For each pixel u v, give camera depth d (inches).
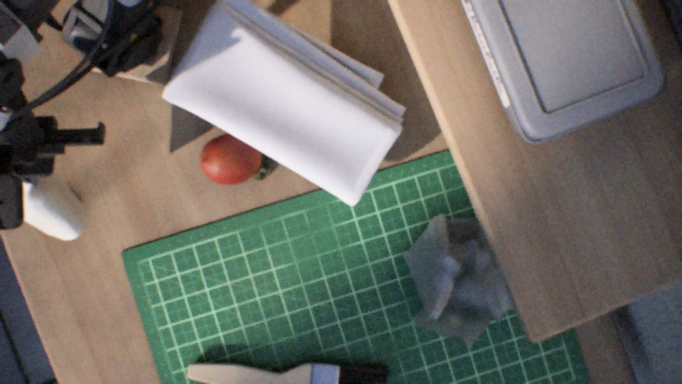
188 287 44.78
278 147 41.83
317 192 44.95
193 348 44.68
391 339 44.70
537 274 27.65
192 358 44.66
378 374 44.14
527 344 44.70
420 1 27.94
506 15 25.54
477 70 27.87
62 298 44.88
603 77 25.48
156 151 45.14
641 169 27.76
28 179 39.20
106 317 44.84
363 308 44.75
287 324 44.72
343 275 44.81
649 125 27.81
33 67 45.29
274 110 41.79
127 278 44.91
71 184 45.08
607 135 27.80
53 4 31.11
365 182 42.84
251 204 45.05
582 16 25.54
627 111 27.83
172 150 45.14
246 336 44.70
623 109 25.84
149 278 44.80
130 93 45.24
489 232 27.73
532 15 25.54
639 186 27.74
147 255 44.84
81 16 38.86
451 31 27.91
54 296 44.88
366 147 42.85
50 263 44.94
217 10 40.75
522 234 27.69
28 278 44.91
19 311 75.44
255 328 44.72
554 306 27.61
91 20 38.71
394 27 45.37
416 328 44.72
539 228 27.70
